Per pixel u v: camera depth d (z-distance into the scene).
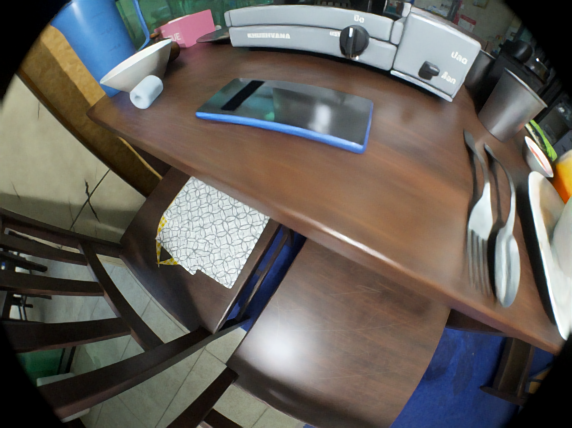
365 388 0.254
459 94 0.175
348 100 0.132
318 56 0.203
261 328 0.327
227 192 0.130
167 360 0.184
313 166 0.114
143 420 0.425
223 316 0.339
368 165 0.113
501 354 0.439
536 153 0.106
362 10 0.137
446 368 0.512
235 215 0.403
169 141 0.136
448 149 0.120
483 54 0.125
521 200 0.094
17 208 0.125
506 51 0.074
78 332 0.112
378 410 0.224
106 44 0.143
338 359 0.290
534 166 0.100
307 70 0.178
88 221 0.328
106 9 0.093
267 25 0.167
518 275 0.062
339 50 0.163
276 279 0.790
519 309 0.058
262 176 0.112
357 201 0.102
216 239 0.382
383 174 0.109
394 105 0.145
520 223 0.085
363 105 0.129
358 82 0.164
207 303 0.350
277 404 0.252
